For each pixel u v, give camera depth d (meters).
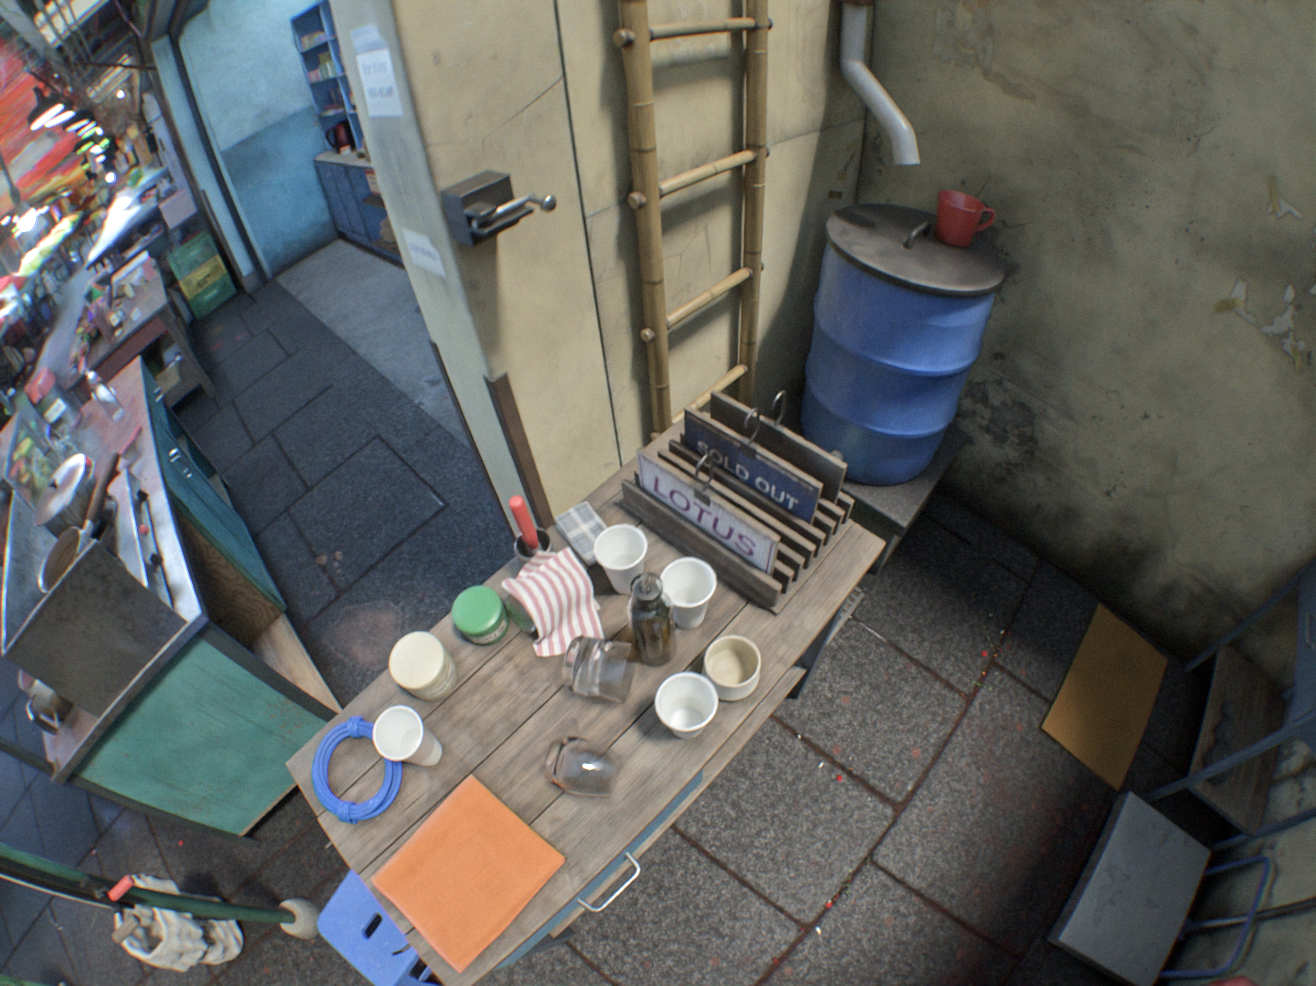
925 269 1.117
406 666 0.822
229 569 1.475
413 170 0.651
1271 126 0.468
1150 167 0.816
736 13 0.782
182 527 1.271
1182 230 0.850
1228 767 0.929
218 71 2.227
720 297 1.311
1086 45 0.716
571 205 0.838
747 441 0.938
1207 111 0.592
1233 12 0.341
